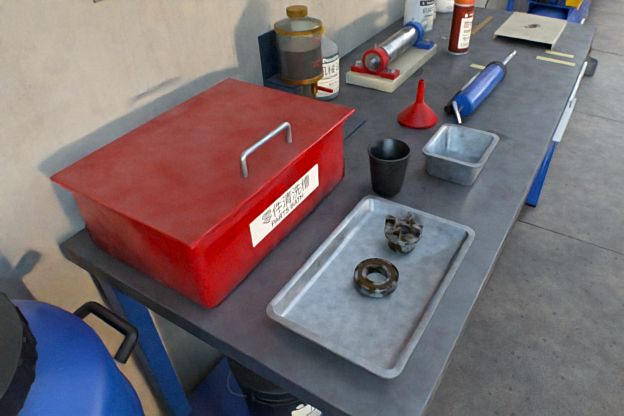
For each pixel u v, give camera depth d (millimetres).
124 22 843
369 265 751
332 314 699
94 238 816
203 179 719
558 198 2247
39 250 842
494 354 1593
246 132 830
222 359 1417
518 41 1578
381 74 1302
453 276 753
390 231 786
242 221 703
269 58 1066
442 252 793
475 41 1587
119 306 943
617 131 2726
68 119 812
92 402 507
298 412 1122
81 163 770
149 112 959
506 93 1266
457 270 763
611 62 3558
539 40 1521
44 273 866
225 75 1115
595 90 3166
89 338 579
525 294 1793
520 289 1814
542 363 1555
